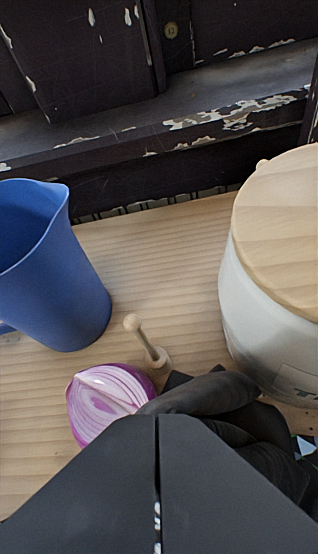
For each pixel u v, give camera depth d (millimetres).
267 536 61
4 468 269
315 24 352
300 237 146
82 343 305
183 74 380
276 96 320
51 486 77
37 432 280
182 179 443
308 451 231
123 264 365
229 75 357
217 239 357
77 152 346
